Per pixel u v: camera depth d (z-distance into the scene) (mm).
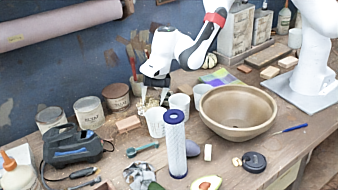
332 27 970
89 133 947
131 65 1256
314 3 986
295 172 1052
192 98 1276
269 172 891
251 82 1347
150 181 885
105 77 1316
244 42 1484
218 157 963
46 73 1139
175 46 1036
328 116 1091
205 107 1066
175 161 858
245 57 1522
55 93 1199
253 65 1456
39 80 1134
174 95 1150
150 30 1353
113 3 1038
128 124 1120
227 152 979
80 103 1152
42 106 1188
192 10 1462
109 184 833
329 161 1672
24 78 1095
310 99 1175
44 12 943
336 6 977
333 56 1494
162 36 983
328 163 1660
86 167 977
